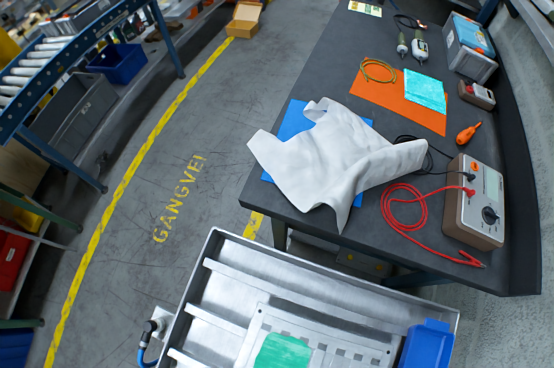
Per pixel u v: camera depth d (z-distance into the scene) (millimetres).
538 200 404
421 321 430
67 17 810
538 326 314
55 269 1269
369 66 625
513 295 387
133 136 1621
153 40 1613
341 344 371
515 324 374
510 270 416
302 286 461
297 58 1896
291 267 473
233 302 450
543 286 335
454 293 648
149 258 1310
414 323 429
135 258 1309
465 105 588
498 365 372
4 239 1033
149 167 1520
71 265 1283
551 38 253
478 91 562
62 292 1219
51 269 1268
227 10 2277
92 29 898
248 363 361
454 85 618
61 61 826
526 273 366
